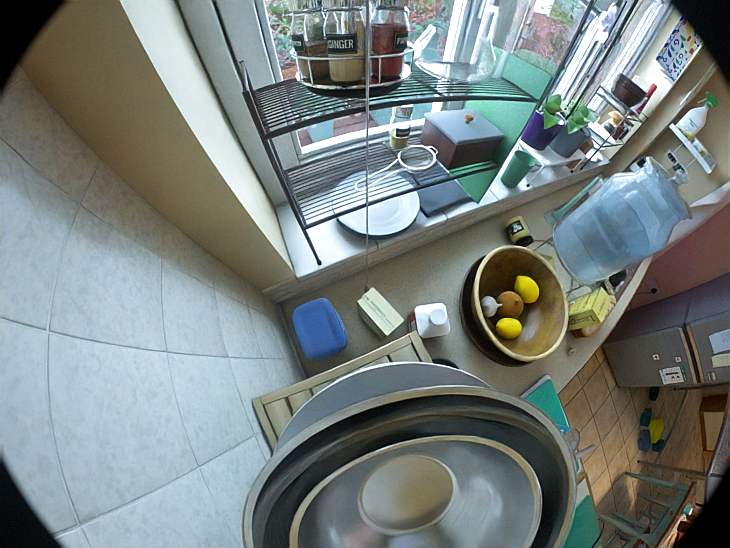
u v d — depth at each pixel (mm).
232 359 239
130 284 121
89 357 66
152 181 152
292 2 106
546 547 60
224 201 227
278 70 261
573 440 303
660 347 724
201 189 196
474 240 630
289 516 112
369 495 140
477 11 222
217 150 199
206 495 92
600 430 1013
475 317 454
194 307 205
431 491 140
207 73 197
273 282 462
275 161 206
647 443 796
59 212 59
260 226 307
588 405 1120
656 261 980
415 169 348
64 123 51
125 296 112
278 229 474
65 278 62
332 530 108
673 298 803
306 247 479
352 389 186
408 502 136
